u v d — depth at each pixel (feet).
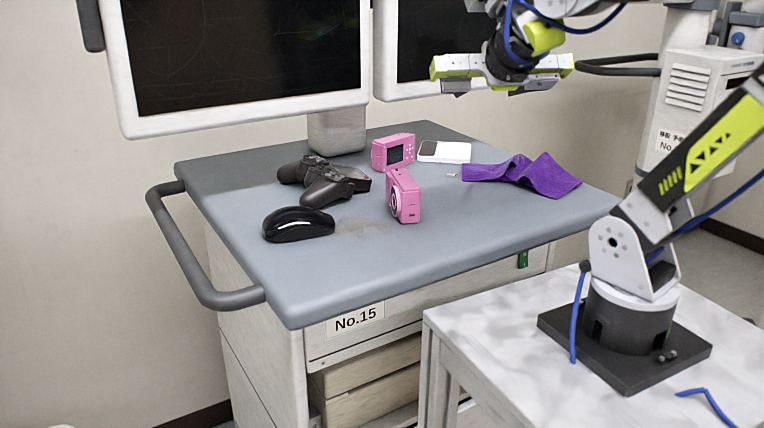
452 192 2.967
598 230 1.908
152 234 4.209
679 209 1.849
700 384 1.860
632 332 1.887
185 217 4.303
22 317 3.903
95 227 3.958
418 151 3.470
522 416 1.761
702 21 4.460
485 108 5.565
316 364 2.578
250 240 2.451
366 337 2.688
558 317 2.139
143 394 4.678
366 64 2.876
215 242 3.402
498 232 2.541
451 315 2.233
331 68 2.771
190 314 4.641
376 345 2.747
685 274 7.794
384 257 2.323
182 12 2.303
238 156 3.473
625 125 6.960
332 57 2.751
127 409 4.647
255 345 3.084
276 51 2.587
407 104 5.036
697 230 9.082
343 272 2.210
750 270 7.894
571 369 1.937
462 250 2.386
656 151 4.778
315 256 2.326
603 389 1.844
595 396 1.815
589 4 1.728
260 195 2.911
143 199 4.073
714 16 5.234
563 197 2.918
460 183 3.085
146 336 4.495
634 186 5.280
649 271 1.896
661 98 4.625
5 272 3.732
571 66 2.318
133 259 4.200
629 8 6.183
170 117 2.445
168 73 2.365
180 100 2.435
